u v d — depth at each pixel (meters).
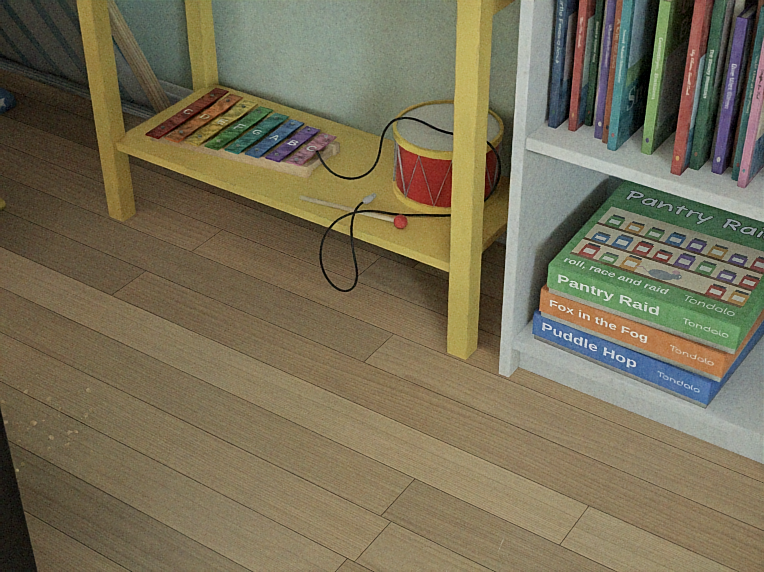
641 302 1.702
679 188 1.569
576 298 1.762
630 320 1.729
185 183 2.353
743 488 1.702
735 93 1.518
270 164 2.075
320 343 1.964
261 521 1.661
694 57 1.490
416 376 1.897
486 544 1.625
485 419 1.819
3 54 2.634
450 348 1.932
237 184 2.046
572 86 1.641
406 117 1.966
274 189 2.033
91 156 2.437
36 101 2.623
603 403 1.844
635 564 1.596
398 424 1.812
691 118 1.543
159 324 2.006
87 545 1.630
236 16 2.293
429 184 1.946
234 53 2.341
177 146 2.144
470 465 1.743
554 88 1.651
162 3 2.384
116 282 2.100
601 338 1.776
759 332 1.821
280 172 2.076
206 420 1.822
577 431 1.796
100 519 1.667
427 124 1.955
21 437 1.796
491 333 1.980
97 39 2.048
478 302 1.894
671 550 1.615
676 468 1.734
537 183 1.745
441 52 2.072
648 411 1.810
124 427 1.811
